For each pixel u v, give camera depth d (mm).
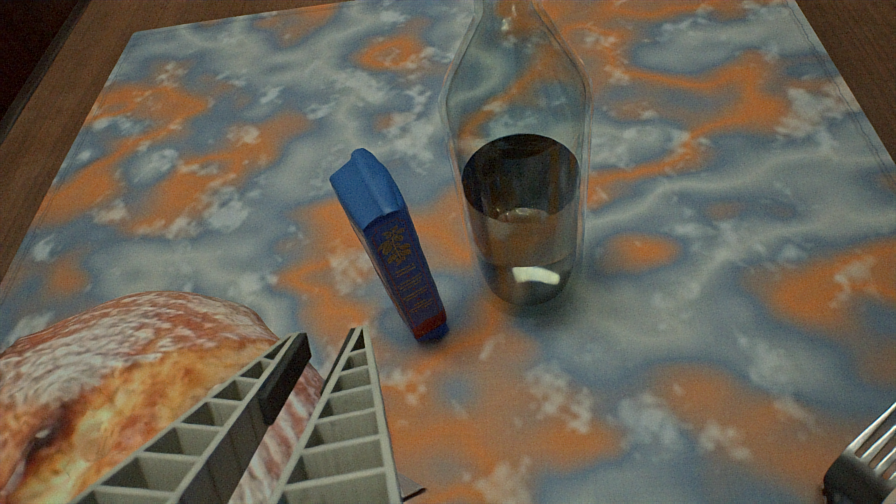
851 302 283
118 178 427
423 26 472
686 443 259
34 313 366
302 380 247
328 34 488
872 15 397
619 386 279
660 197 338
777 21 407
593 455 263
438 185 371
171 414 205
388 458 96
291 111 438
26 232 412
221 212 390
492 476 265
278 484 93
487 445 273
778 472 246
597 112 385
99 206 413
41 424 189
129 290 364
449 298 322
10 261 398
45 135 475
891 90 356
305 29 498
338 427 111
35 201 430
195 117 454
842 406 257
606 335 295
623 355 287
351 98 435
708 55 399
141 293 284
